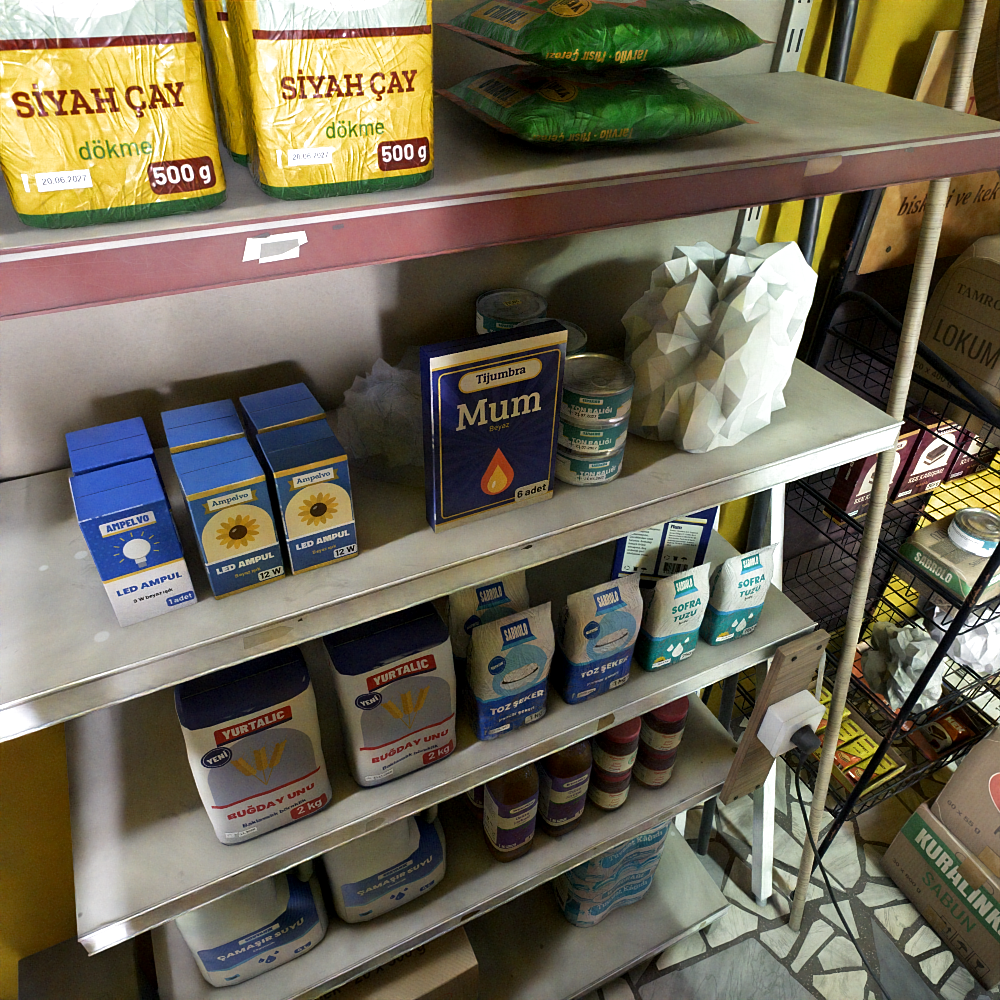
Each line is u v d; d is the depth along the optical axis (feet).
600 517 2.491
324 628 2.216
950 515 4.283
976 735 5.629
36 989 3.681
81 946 3.835
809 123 2.313
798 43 2.981
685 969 5.324
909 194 3.750
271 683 2.484
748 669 6.496
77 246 1.371
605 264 3.228
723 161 1.908
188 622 2.098
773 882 5.816
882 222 3.778
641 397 2.831
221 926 3.186
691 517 3.591
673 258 2.752
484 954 4.941
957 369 3.710
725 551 4.158
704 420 2.740
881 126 2.311
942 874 5.363
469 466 2.316
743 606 3.485
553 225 1.788
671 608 3.243
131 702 3.280
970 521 4.069
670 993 5.204
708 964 5.354
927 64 3.329
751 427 2.894
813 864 5.378
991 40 3.177
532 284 3.119
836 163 2.075
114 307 2.447
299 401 2.298
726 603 3.428
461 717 3.271
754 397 2.699
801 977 5.309
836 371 4.445
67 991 3.678
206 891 2.711
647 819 4.242
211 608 2.141
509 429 2.305
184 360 2.649
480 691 2.971
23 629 2.060
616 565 3.840
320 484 2.105
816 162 2.041
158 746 3.117
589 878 4.620
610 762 3.959
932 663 4.012
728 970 5.327
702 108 1.937
